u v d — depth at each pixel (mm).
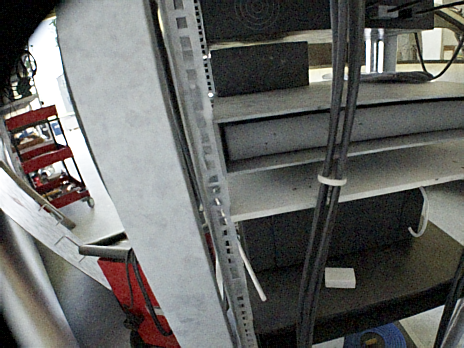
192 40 210
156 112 153
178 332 244
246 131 280
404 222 483
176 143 168
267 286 443
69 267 1486
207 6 358
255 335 392
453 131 323
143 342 924
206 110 239
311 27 398
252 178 359
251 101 350
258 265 463
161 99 150
